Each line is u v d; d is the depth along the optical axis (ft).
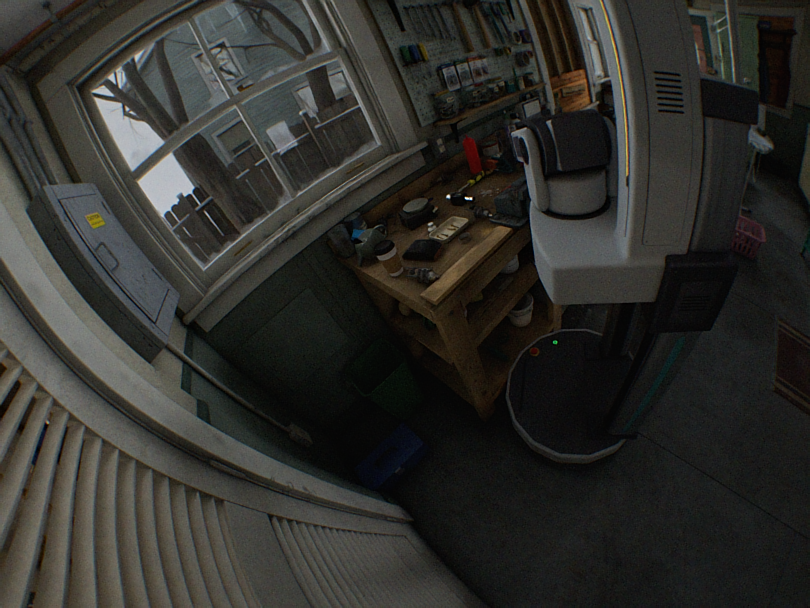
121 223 1.896
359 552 1.869
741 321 3.087
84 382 0.719
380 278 2.903
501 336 4.772
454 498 3.669
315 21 2.396
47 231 0.720
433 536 3.353
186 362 2.236
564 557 2.497
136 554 0.416
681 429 2.818
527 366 3.871
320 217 3.399
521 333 4.648
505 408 4.381
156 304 1.807
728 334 3.152
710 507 1.796
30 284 0.447
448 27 3.045
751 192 4.492
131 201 1.953
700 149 0.638
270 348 3.661
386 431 4.900
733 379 2.679
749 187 4.644
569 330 3.972
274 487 1.722
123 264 1.542
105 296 1.215
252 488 1.499
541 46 4.680
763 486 1.288
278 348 3.740
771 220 3.540
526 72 4.415
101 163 1.467
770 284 2.916
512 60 4.086
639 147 0.784
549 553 2.622
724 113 0.451
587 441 2.827
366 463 4.158
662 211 0.918
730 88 0.354
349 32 2.476
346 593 1.263
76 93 0.817
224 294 2.981
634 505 2.528
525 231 2.670
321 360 4.277
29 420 0.290
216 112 2.226
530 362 3.894
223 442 1.522
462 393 4.317
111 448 0.694
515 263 3.948
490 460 3.885
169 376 1.837
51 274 0.676
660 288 1.153
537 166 1.445
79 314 0.867
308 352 4.077
